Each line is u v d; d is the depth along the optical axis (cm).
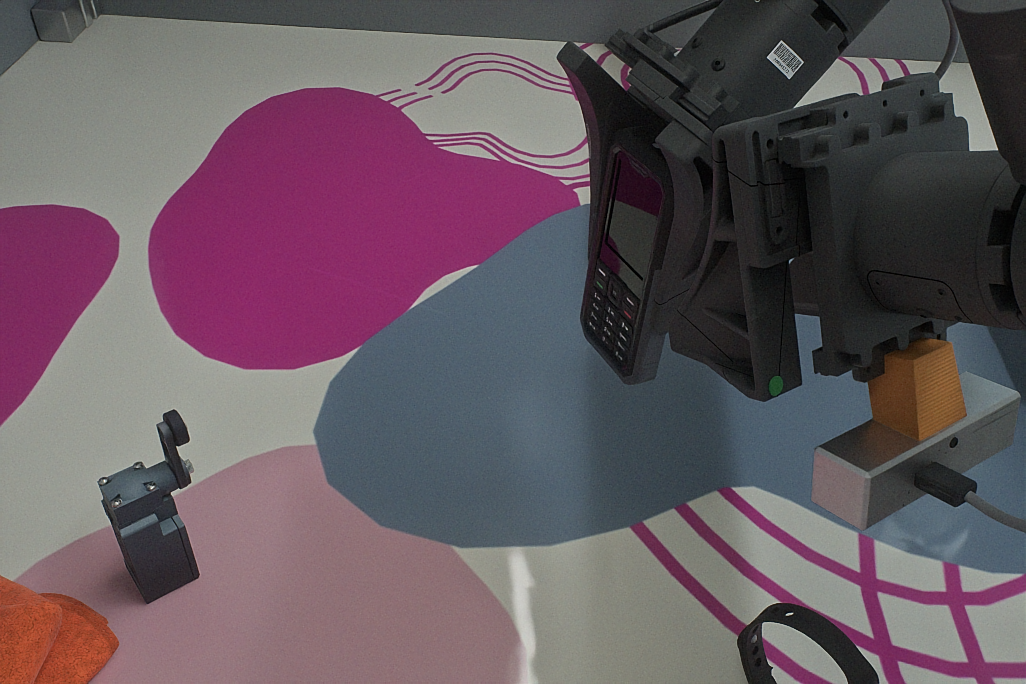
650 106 48.2
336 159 90.3
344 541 57.3
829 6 41.7
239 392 66.5
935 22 107.3
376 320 72.8
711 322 39.7
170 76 102.1
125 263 77.2
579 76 45.3
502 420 65.2
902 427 35.9
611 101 47.1
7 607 48.6
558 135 94.9
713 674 51.4
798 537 58.4
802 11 41.8
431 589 54.9
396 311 73.6
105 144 91.1
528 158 91.4
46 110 95.7
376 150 91.8
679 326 41.7
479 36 111.9
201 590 54.4
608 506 59.8
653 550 57.4
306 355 69.6
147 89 99.7
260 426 64.1
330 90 100.8
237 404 65.6
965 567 57.1
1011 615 54.7
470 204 85.2
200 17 112.7
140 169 88.0
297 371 68.3
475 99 100.2
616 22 109.7
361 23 111.8
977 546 58.3
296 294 74.9
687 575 56.1
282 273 76.8
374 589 54.8
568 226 83.0
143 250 78.6
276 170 88.5
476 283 76.6
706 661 52.0
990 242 29.3
